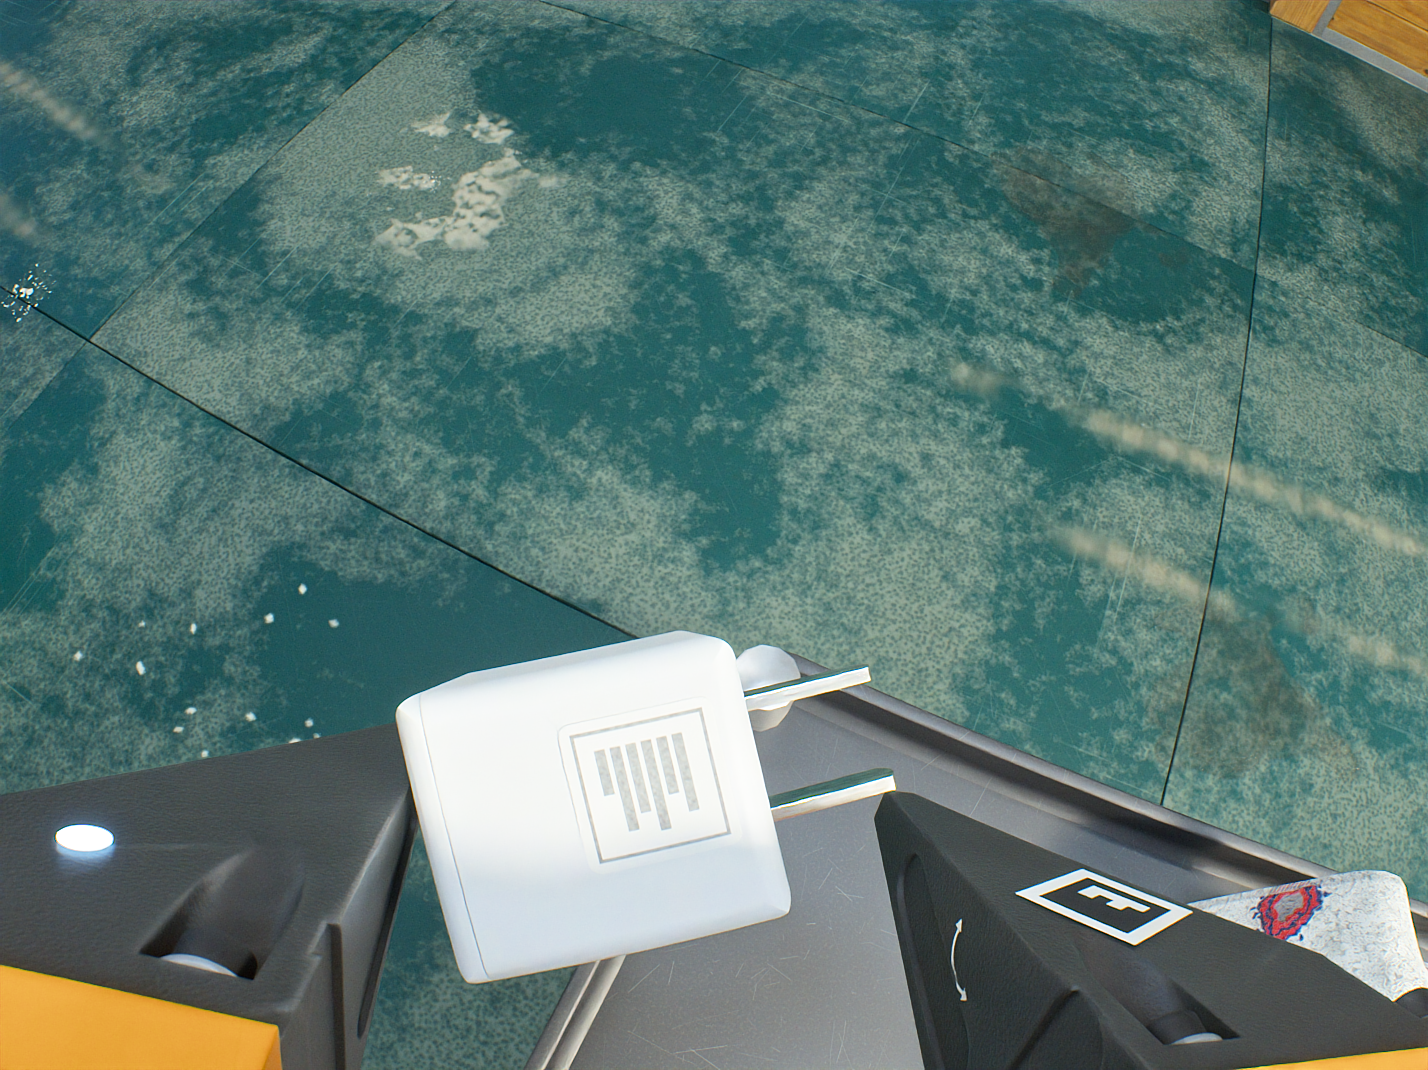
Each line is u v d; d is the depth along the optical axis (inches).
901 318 62.22
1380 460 60.86
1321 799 46.80
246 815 2.68
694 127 70.42
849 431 56.84
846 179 69.08
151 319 55.26
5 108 65.03
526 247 61.92
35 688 41.53
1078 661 50.25
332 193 62.87
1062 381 60.97
